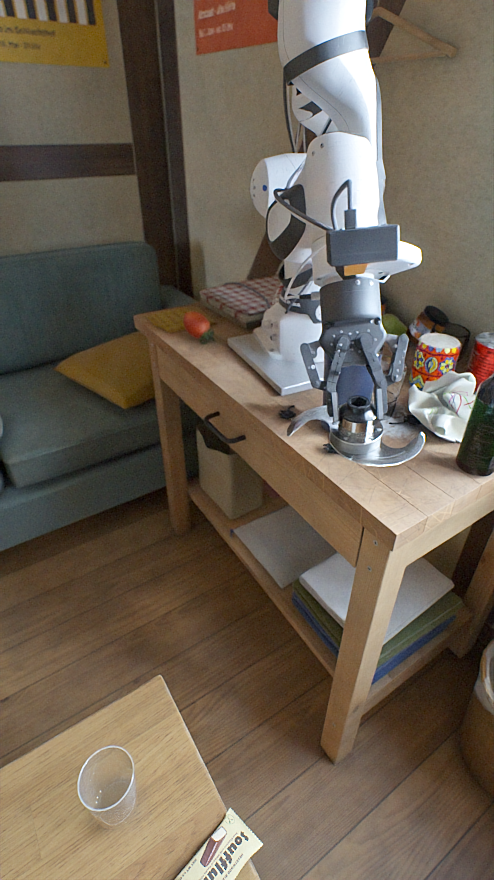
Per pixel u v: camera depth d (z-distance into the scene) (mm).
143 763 716
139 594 1486
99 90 1747
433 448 779
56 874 612
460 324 1067
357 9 559
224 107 1562
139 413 1564
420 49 953
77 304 1769
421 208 1061
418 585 1113
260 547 1369
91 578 1535
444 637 1162
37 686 1246
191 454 1725
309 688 1250
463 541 1258
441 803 1045
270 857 966
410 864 960
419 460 752
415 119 1008
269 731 1162
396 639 1032
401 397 918
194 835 646
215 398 1040
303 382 928
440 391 851
